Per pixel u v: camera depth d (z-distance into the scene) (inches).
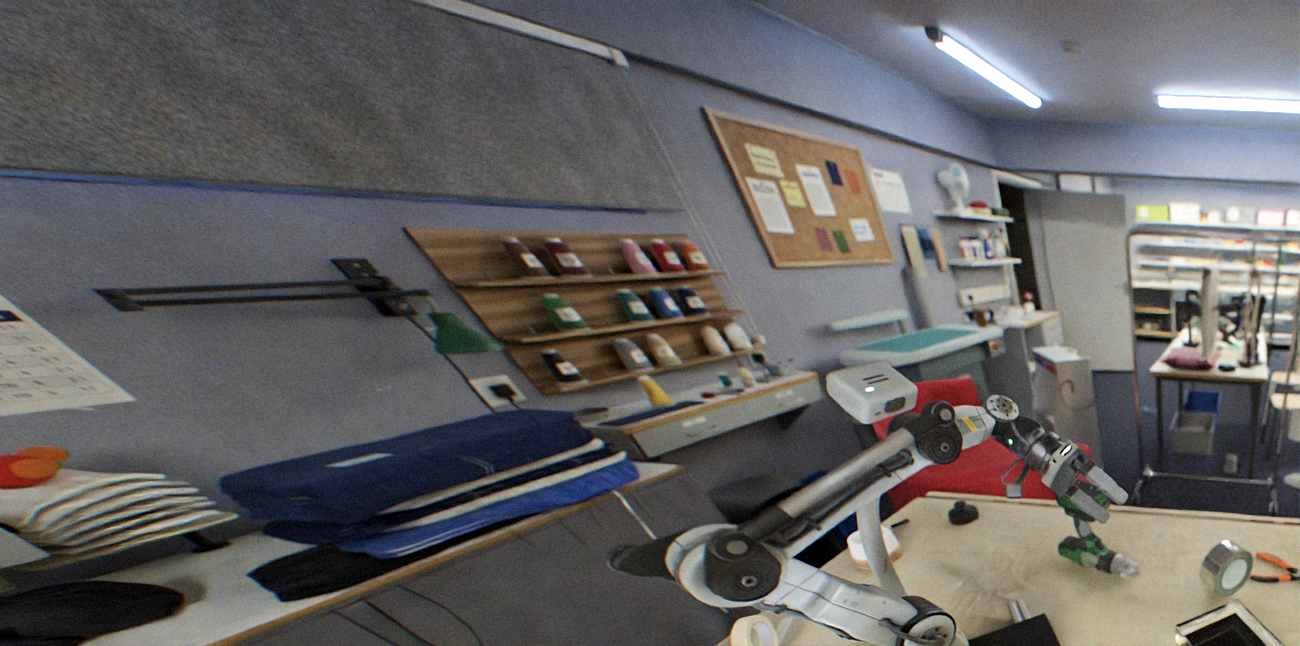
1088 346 227.48
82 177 38.09
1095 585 39.57
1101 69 100.73
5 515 32.26
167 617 33.78
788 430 93.60
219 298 39.00
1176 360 115.30
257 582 36.07
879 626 19.28
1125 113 134.35
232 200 41.25
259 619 34.08
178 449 39.90
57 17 34.09
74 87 34.76
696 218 75.48
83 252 36.14
